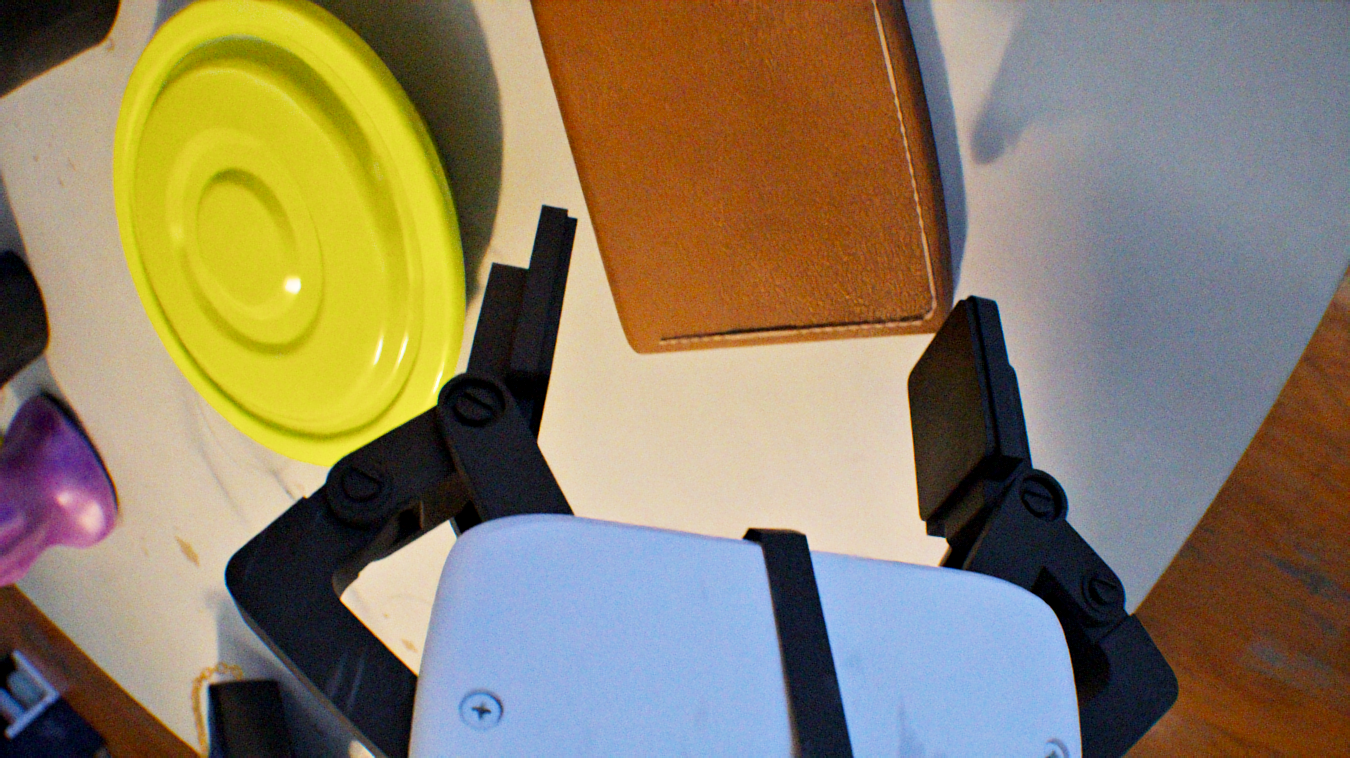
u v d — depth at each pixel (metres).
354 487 0.138
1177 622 1.190
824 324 0.235
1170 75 0.186
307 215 0.268
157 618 0.530
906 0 0.206
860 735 0.119
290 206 0.270
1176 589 1.170
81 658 3.180
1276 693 1.160
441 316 0.265
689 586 0.129
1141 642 0.157
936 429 0.187
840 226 0.221
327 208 0.259
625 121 0.232
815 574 0.135
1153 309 0.213
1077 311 0.222
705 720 0.116
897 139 0.206
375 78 0.238
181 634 0.522
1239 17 0.172
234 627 0.480
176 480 0.437
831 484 0.276
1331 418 0.971
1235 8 0.171
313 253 0.274
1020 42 0.199
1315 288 0.190
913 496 0.266
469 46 0.260
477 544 0.128
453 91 0.269
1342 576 1.042
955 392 0.181
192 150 0.276
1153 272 0.209
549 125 0.261
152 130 0.279
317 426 0.316
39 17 0.269
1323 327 0.933
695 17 0.212
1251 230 0.193
